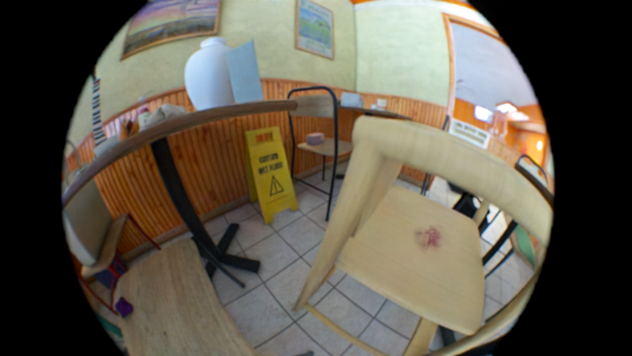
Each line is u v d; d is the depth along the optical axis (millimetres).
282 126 1099
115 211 361
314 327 430
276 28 618
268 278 631
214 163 848
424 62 755
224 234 815
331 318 463
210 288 197
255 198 1155
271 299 537
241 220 982
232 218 995
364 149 111
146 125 125
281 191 971
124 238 429
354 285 593
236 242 812
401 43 793
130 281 124
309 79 1044
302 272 668
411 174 1418
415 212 301
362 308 489
